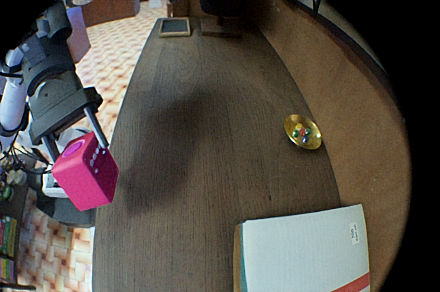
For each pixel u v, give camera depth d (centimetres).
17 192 101.1
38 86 19.1
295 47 45.6
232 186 35.3
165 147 38.9
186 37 62.0
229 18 78.1
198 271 28.8
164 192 34.7
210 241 31.0
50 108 20.5
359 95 25.0
